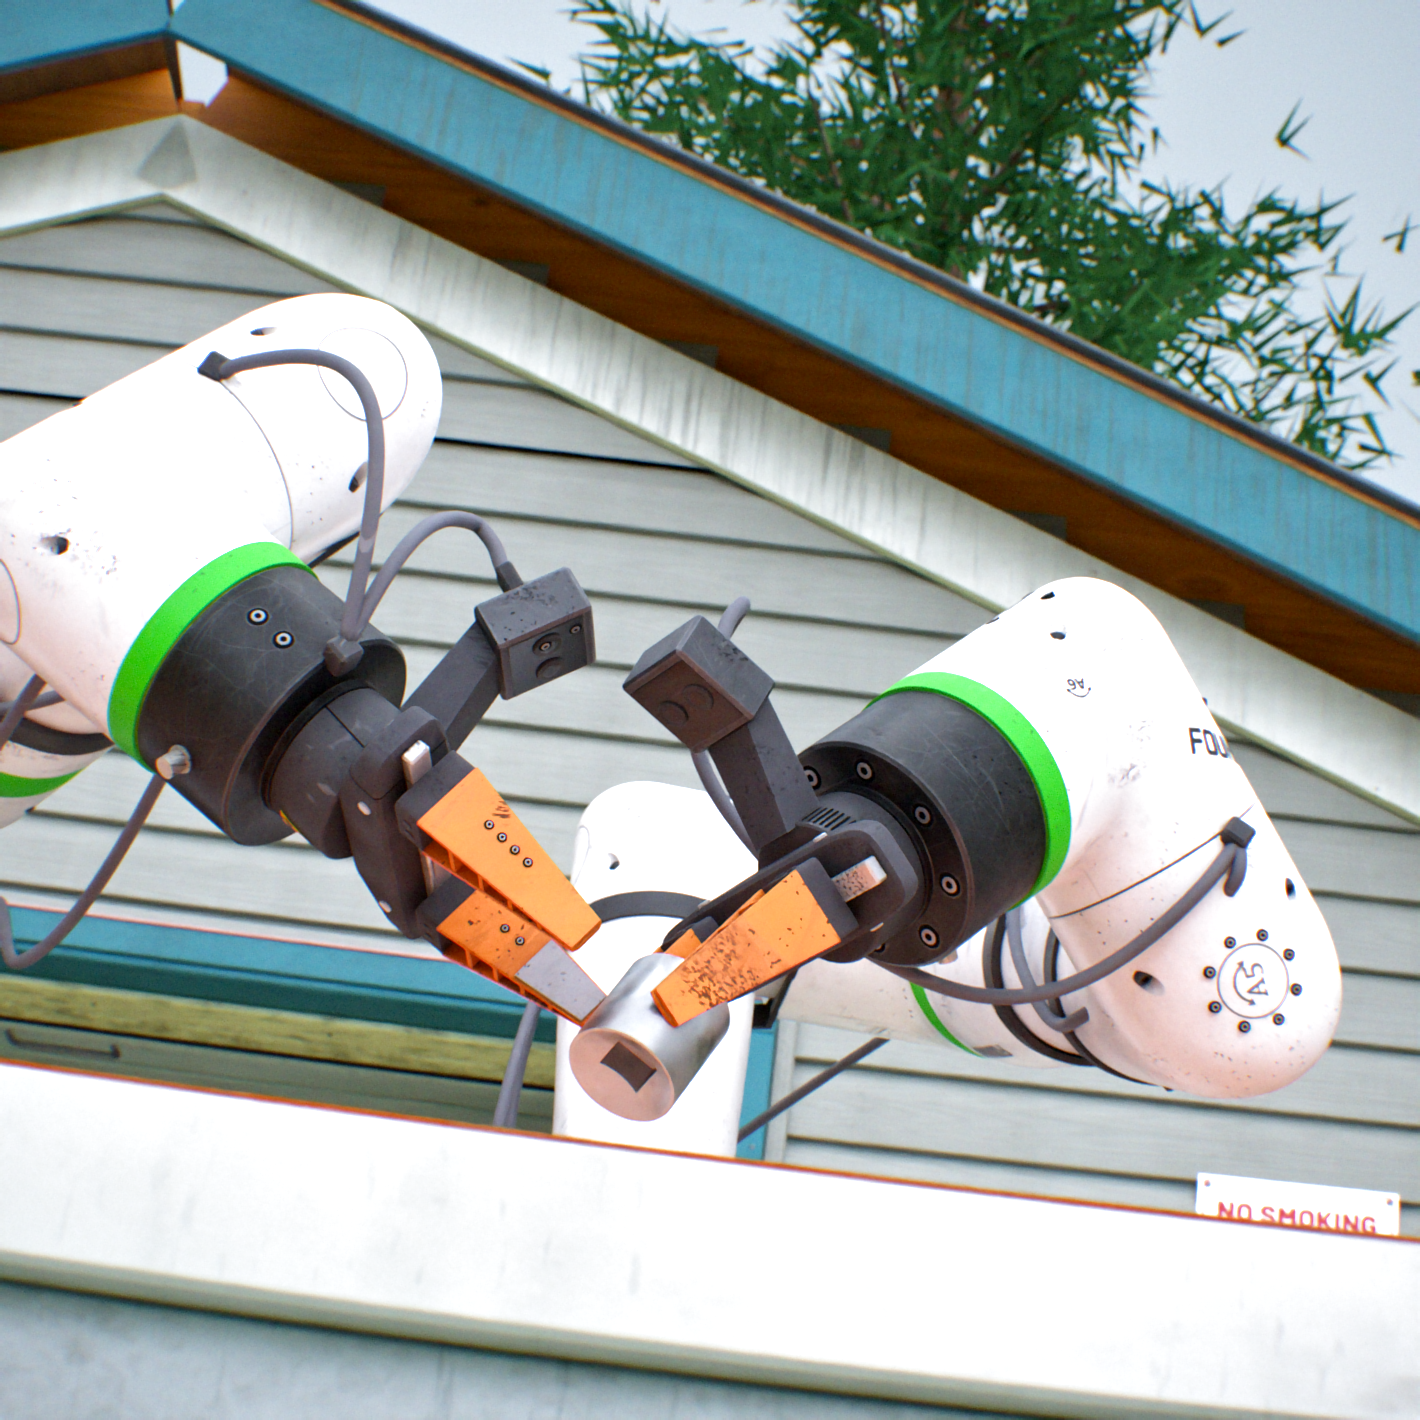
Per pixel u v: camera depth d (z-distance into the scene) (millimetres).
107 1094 532
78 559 1316
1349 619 4472
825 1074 1945
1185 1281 531
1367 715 4355
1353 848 4286
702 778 1407
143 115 4755
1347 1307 531
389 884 1312
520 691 1357
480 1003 4103
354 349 1418
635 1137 1693
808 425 4514
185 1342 525
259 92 4782
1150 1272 532
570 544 4433
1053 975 1524
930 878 1334
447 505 4453
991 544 4444
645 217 4395
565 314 4576
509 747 4292
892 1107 4094
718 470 4489
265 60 4486
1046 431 4274
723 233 4390
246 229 4616
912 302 4355
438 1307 521
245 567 1313
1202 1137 4094
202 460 1359
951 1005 1726
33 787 1713
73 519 1321
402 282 4588
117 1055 4333
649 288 4657
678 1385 528
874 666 4372
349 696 1306
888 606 4414
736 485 4500
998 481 4542
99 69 4752
